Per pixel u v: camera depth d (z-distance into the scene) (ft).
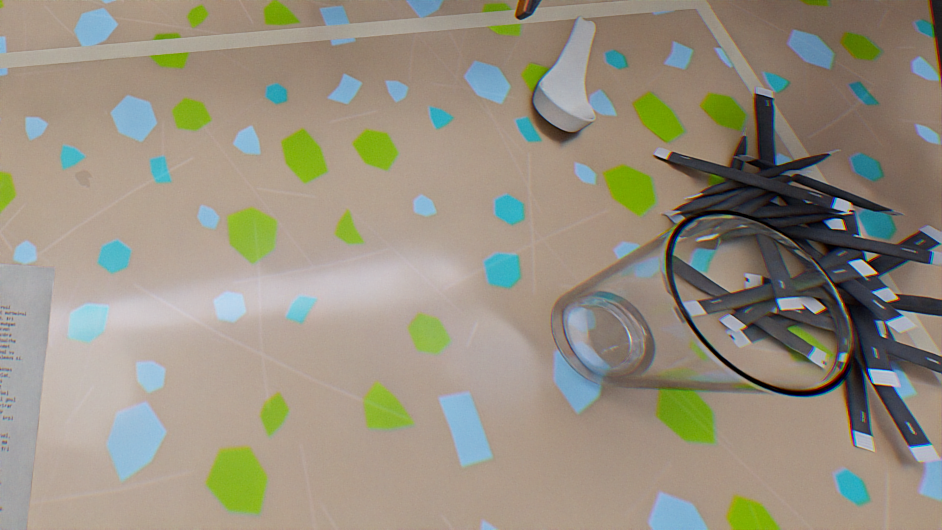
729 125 1.881
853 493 1.438
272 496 1.408
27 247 1.659
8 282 1.613
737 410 1.514
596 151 1.830
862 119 1.901
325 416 1.486
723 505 1.421
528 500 1.416
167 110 1.860
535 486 1.429
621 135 1.856
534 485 1.430
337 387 1.517
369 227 1.706
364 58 1.962
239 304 1.603
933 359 1.498
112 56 1.943
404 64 1.955
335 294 1.620
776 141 1.859
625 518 1.404
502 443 1.468
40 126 1.826
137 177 1.758
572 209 1.744
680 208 1.718
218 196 1.738
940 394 1.541
